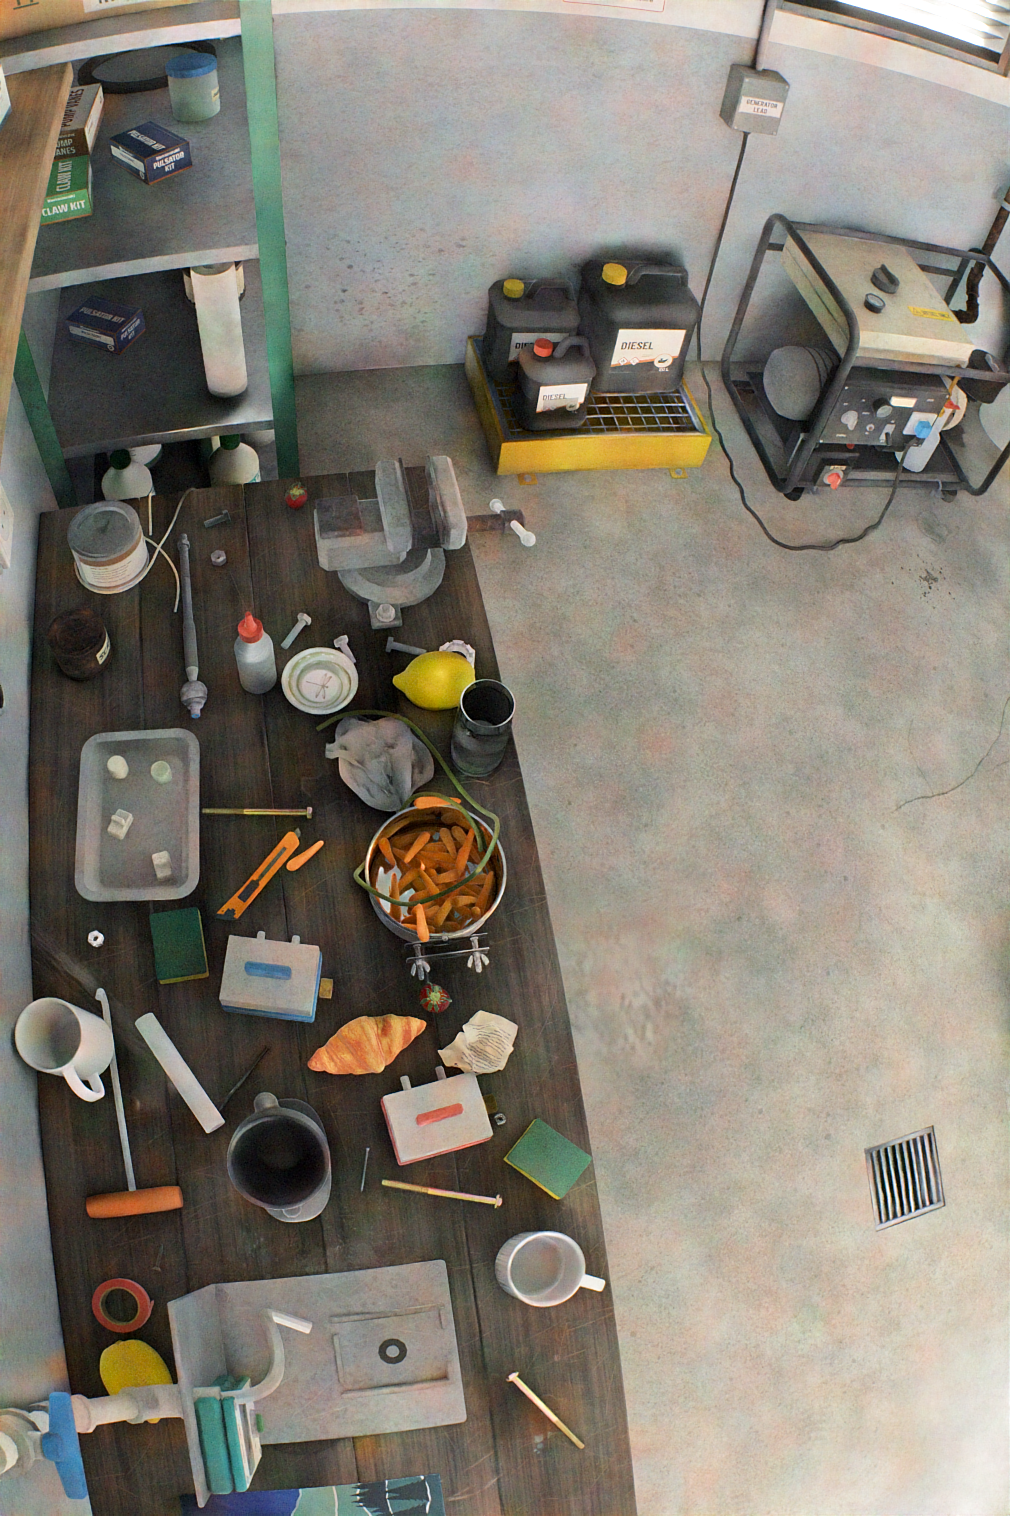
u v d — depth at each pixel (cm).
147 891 117.3
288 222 227.3
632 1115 193.8
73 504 158.4
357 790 124.1
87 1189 105.5
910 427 224.7
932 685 235.5
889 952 206.3
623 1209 185.6
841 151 205.5
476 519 132.5
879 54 172.7
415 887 120.5
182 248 117.2
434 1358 96.9
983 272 241.1
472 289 254.5
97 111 131.4
